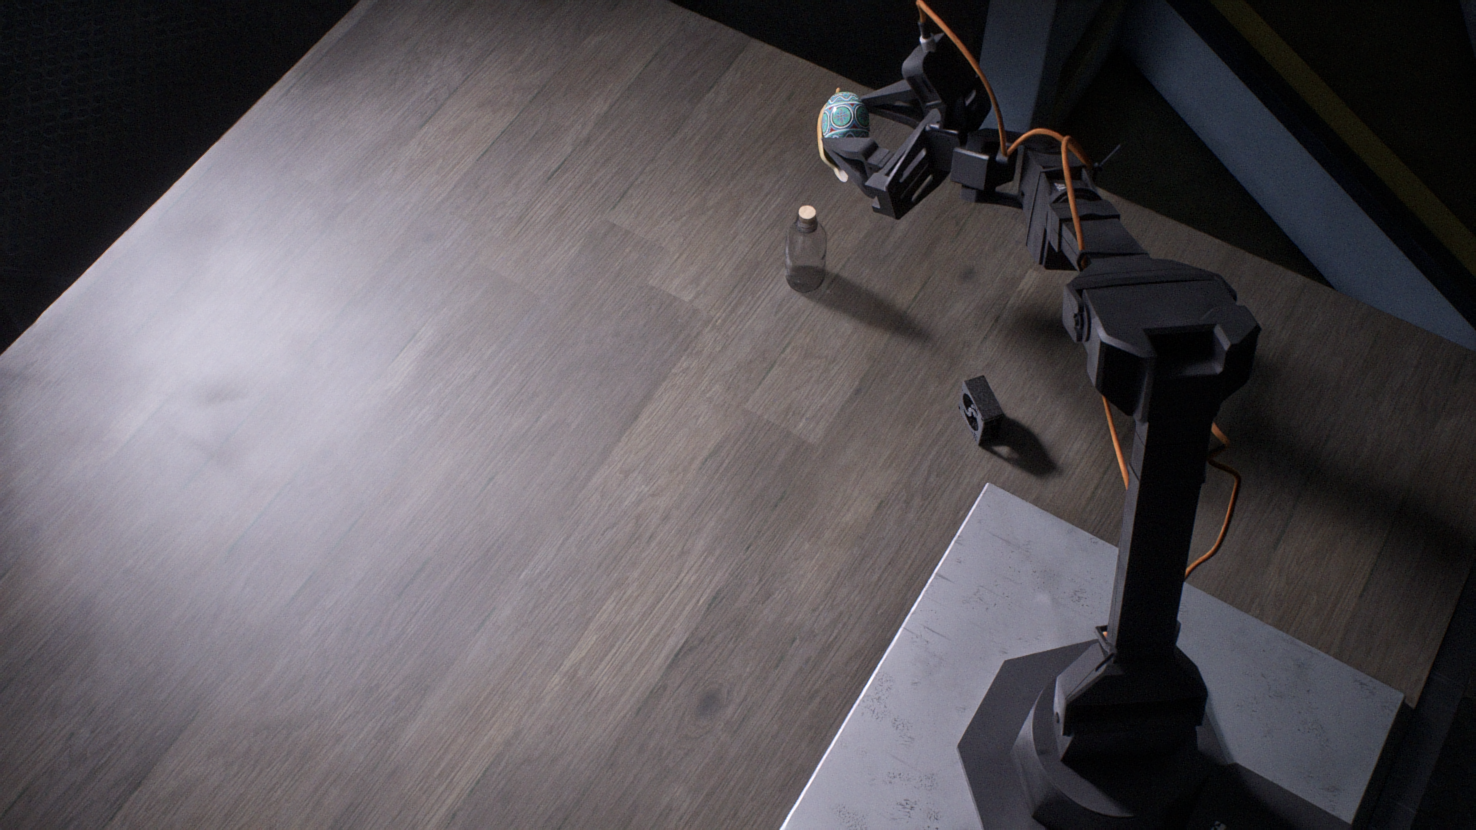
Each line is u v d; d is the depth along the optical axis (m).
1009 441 1.344
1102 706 1.055
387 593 1.285
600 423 1.366
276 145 1.550
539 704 1.230
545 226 1.485
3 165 2.686
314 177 1.526
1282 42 2.148
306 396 1.391
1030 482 1.322
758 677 1.236
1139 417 0.900
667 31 1.617
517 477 1.340
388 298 1.446
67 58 2.817
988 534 1.282
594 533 1.309
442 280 1.455
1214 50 2.183
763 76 1.579
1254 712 1.194
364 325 1.430
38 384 1.407
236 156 1.544
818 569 1.285
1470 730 2.076
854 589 1.274
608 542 1.304
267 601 1.285
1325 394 1.359
